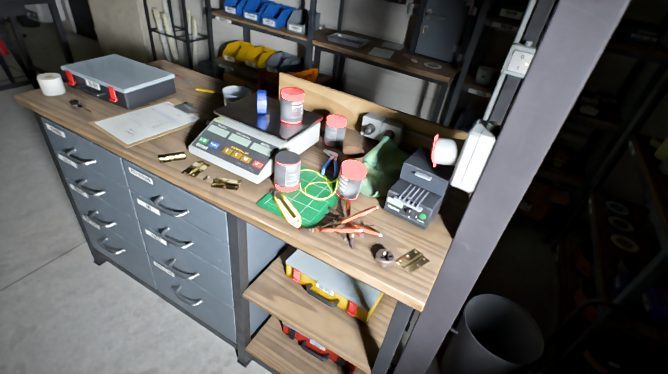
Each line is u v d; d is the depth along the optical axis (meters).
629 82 2.142
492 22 1.964
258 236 1.218
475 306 1.507
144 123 1.240
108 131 1.170
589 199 2.062
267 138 1.089
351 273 0.842
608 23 0.589
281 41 3.207
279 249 1.415
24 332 1.524
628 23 1.881
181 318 1.662
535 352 1.348
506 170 0.787
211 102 1.446
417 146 1.296
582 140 2.413
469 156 0.813
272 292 1.246
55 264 1.817
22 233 1.951
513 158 0.767
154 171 1.065
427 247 0.915
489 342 1.611
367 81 2.981
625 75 2.140
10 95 3.175
